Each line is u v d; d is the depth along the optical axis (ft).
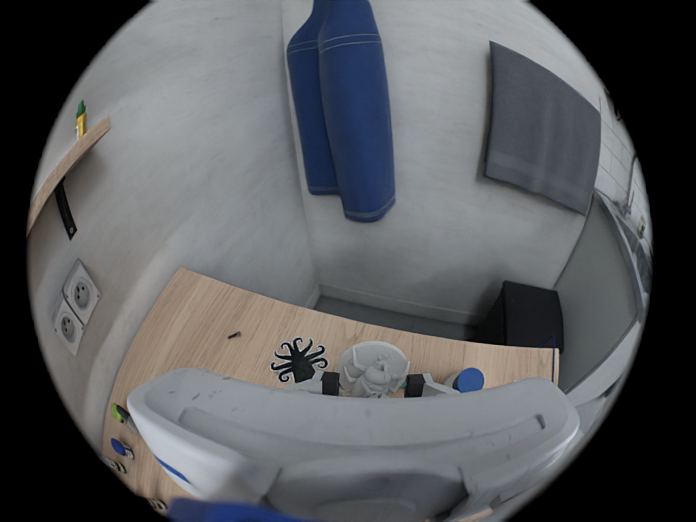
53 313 0.347
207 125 1.404
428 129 2.087
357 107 1.781
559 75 0.872
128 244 1.014
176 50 0.784
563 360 1.736
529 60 0.928
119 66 0.412
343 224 3.221
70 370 0.380
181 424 0.193
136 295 1.105
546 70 0.874
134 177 0.958
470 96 1.683
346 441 0.228
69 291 0.485
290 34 1.693
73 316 0.496
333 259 3.709
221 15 0.889
